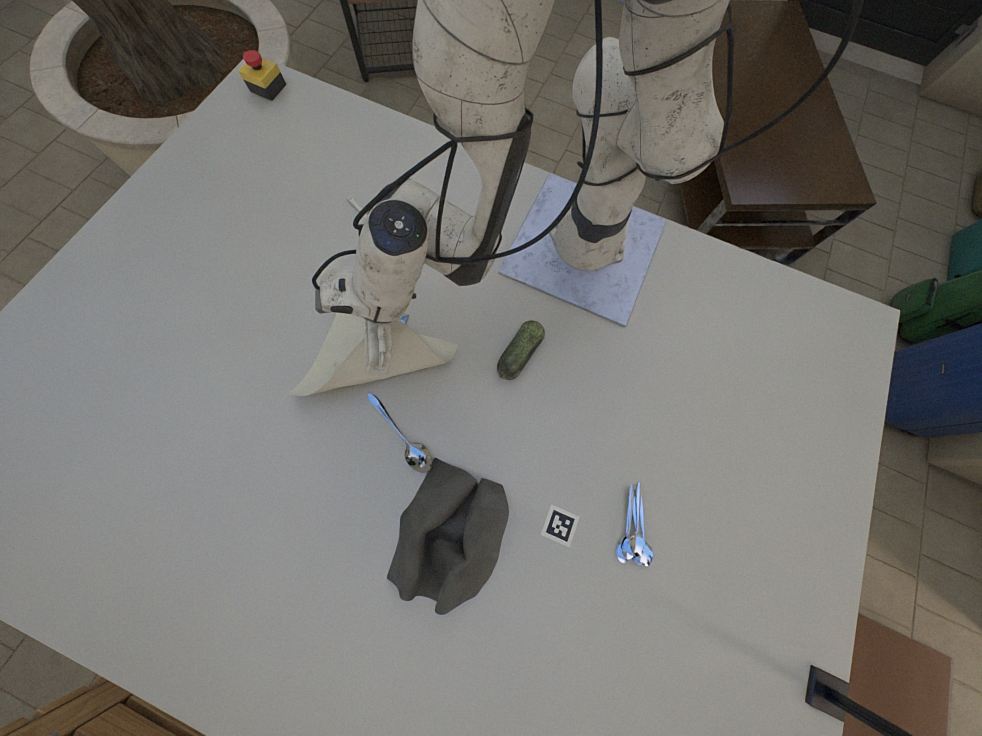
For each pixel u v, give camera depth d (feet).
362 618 2.188
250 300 2.730
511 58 1.083
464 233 1.733
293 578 2.231
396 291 1.681
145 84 5.278
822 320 2.890
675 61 1.415
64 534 2.248
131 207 2.908
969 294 5.272
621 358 2.727
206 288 2.742
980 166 7.250
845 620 2.298
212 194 2.975
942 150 7.329
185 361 2.579
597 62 1.129
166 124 5.071
